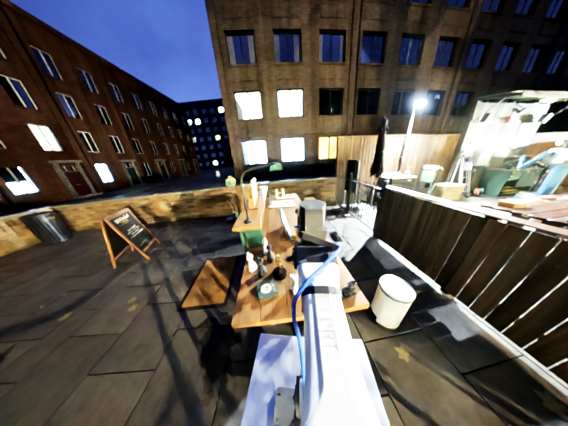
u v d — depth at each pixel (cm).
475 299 107.7
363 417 7.5
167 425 71.0
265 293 56.5
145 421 72.3
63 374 91.2
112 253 200.6
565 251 66.7
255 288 60.8
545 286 73.5
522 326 82.5
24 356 101.1
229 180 343.8
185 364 97.6
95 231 355.4
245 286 62.1
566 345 67.1
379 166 328.8
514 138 365.3
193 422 72.1
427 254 147.4
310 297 15.9
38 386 85.1
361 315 123.7
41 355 101.9
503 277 90.7
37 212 310.4
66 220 351.8
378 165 328.7
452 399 71.5
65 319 130.7
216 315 133.7
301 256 22.7
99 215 356.6
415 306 124.7
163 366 96.4
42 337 114.7
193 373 92.7
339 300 15.3
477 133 349.6
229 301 148.2
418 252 158.2
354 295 53.6
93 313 136.8
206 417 73.8
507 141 365.3
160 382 88.1
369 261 188.7
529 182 370.6
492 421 62.8
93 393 82.6
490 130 349.1
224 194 370.0
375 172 338.4
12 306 146.0
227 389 84.7
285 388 32.3
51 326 124.0
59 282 181.1
